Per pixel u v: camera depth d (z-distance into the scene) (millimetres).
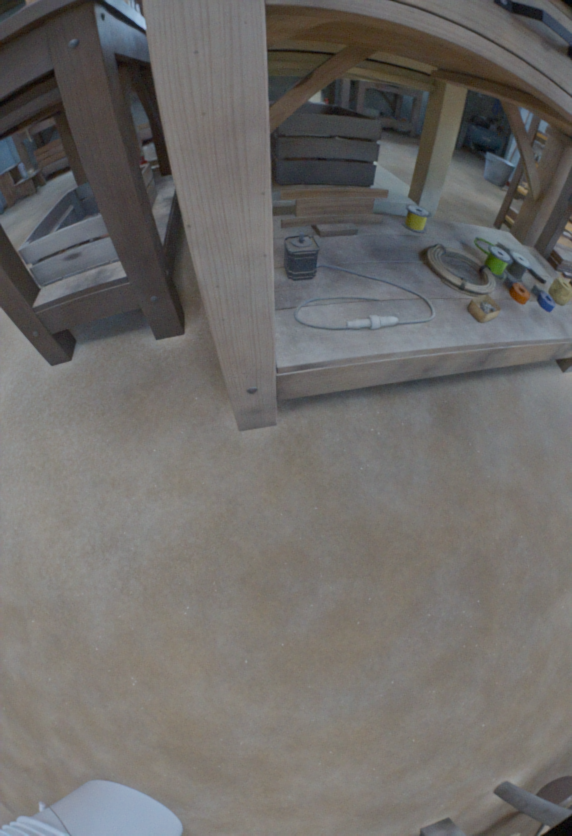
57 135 1910
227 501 562
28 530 520
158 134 706
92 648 409
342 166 754
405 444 604
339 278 560
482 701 312
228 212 226
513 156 1520
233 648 428
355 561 500
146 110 553
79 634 421
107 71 191
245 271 289
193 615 458
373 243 630
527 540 477
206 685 389
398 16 60
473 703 315
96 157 320
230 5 59
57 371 729
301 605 466
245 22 75
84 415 659
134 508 555
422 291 546
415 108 1954
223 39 87
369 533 523
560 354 569
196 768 280
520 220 671
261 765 291
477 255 633
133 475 588
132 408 663
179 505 559
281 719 352
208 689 385
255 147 175
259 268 289
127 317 809
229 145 170
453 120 473
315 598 471
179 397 673
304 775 273
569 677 263
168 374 704
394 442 607
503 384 669
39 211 1519
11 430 644
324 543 519
